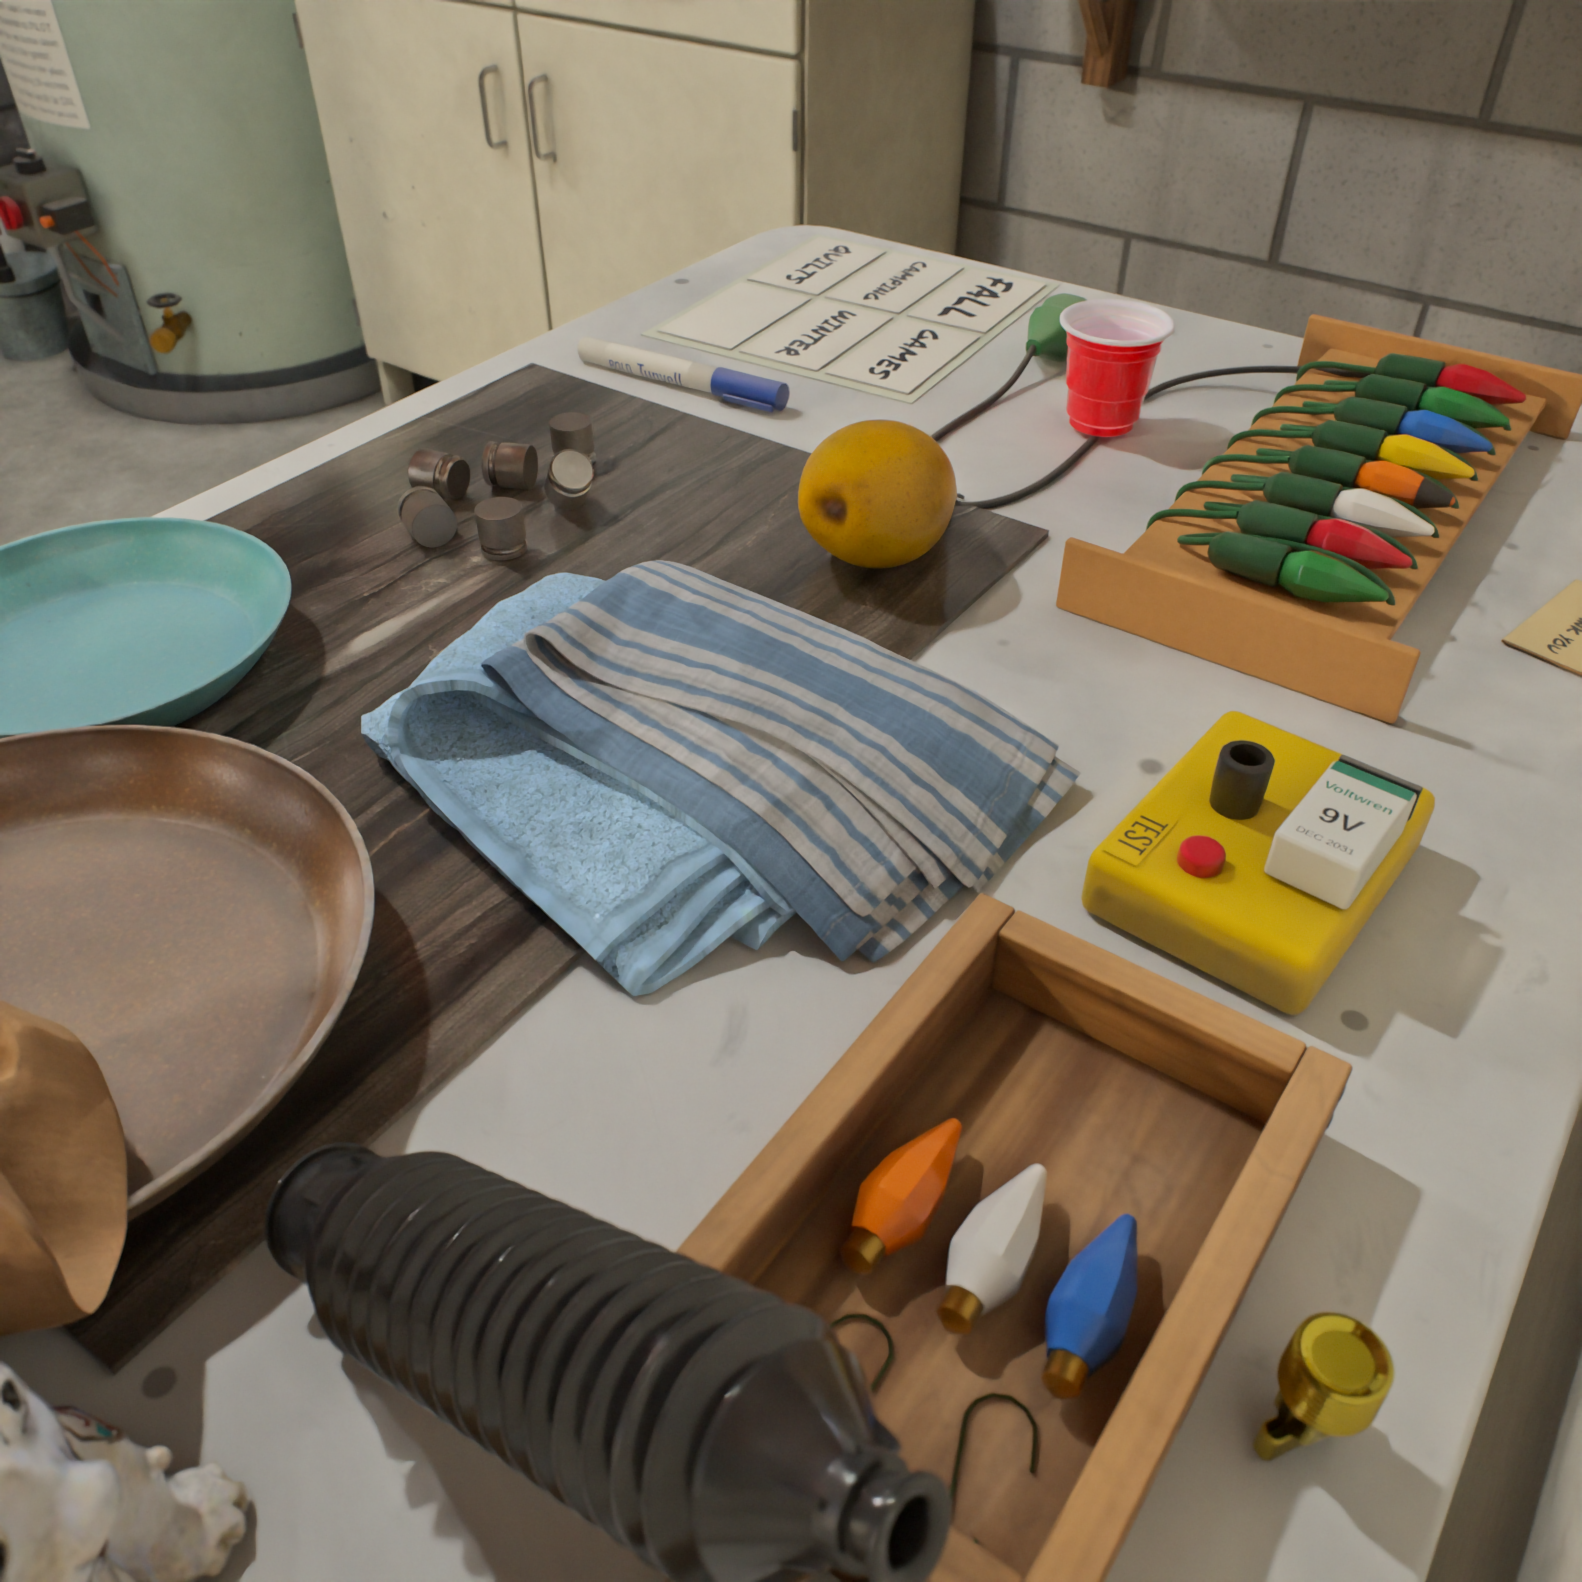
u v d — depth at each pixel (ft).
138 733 1.488
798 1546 0.686
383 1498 0.983
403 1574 0.945
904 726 1.516
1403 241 5.586
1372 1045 1.299
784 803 1.403
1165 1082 1.241
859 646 1.627
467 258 6.801
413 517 1.930
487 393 2.367
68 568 1.848
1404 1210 1.164
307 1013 1.288
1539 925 1.419
